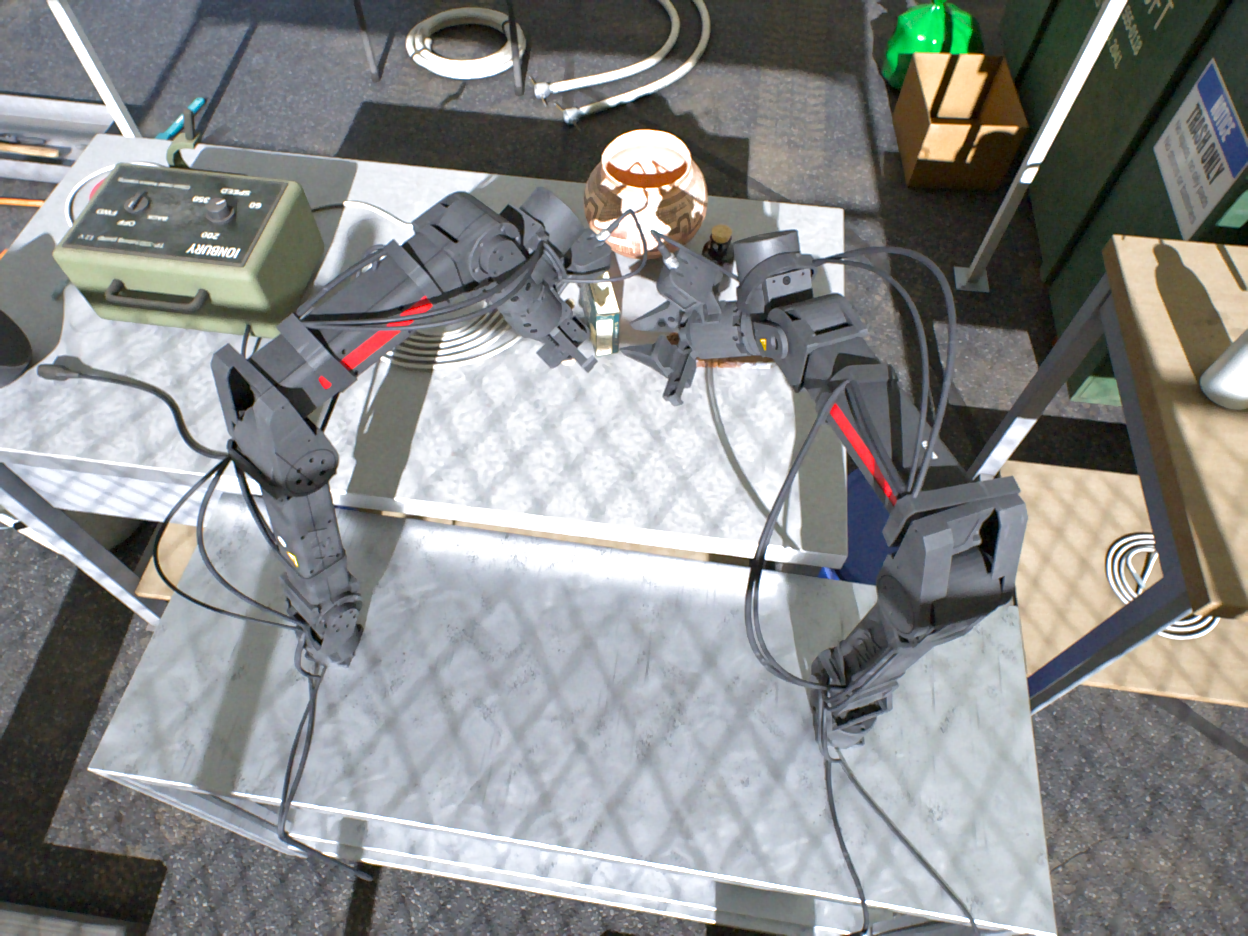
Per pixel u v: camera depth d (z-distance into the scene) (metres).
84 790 1.580
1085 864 1.527
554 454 1.090
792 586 1.054
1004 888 0.871
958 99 2.669
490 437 1.104
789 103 2.771
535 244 0.774
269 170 1.393
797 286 0.763
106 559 1.524
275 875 1.504
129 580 1.597
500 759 0.936
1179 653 1.569
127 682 1.692
